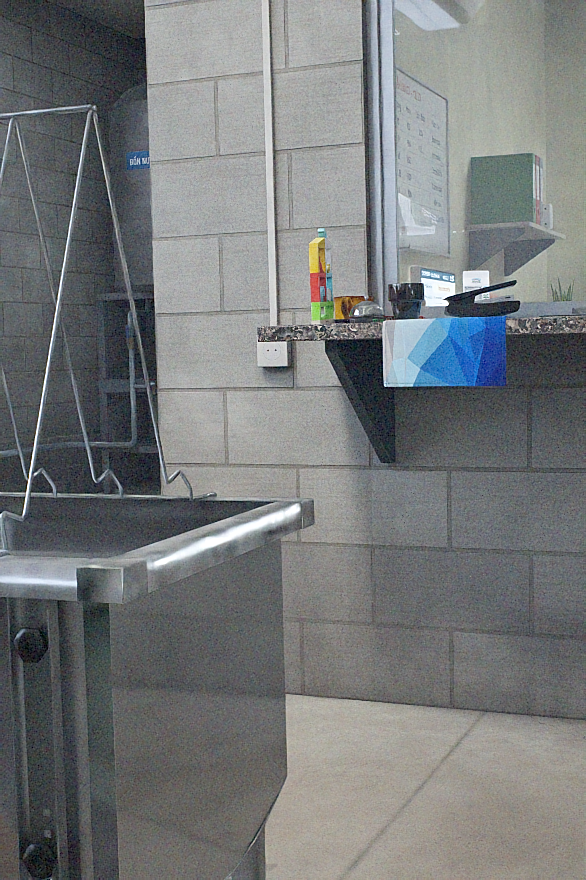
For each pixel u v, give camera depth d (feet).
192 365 10.918
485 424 9.970
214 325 10.806
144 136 23.772
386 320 9.361
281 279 10.534
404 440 10.238
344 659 10.598
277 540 4.659
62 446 24.804
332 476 10.504
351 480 10.442
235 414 10.799
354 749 9.300
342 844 7.538
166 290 10.955
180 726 3.898
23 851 3.555
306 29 10.270
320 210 10.352
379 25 10.181
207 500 4.788
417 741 9.449
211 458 10.921
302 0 10.263
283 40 10.354
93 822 3.549
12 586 3.466
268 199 10.467
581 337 9.629
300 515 4.610
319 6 10.212
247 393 10.739
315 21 10.235
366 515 10.417
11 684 3.501
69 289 25.396
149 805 3.705
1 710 3.629
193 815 3.988
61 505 5.019
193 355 10.906
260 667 4.508
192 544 3.752
